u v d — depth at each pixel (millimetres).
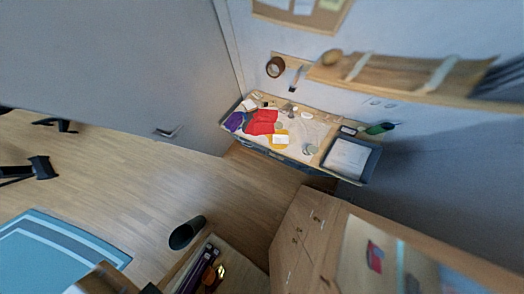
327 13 478
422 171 848
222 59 790
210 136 1136
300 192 1308
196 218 1320
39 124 1872
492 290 320
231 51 781
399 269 454
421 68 490
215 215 1415
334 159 757
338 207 701
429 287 605
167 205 1480
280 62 658
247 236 1334
